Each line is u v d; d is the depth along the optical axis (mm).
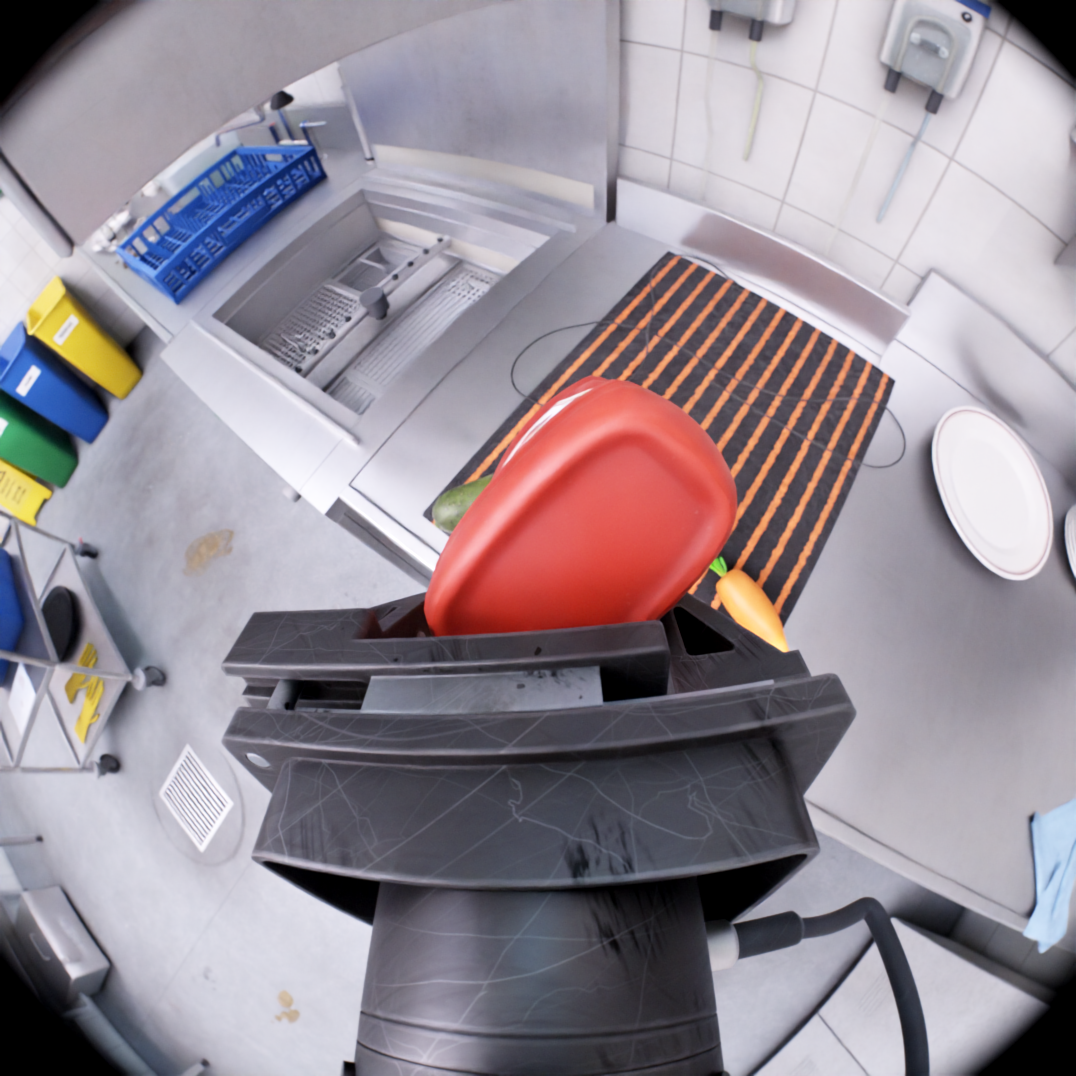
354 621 86
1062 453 464
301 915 1069
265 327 865
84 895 1007
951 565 469
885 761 403
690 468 90
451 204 772
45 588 1322
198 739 1289
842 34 270
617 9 362
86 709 1127
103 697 1155
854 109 354
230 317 774
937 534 485
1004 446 503
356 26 206
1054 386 410
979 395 541
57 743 1275
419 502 551
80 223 155
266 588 1466
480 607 104
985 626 436
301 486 574
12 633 872
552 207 741
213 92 170
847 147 410
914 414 547
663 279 648
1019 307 393
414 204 810
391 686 74
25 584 980
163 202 1080
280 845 50
